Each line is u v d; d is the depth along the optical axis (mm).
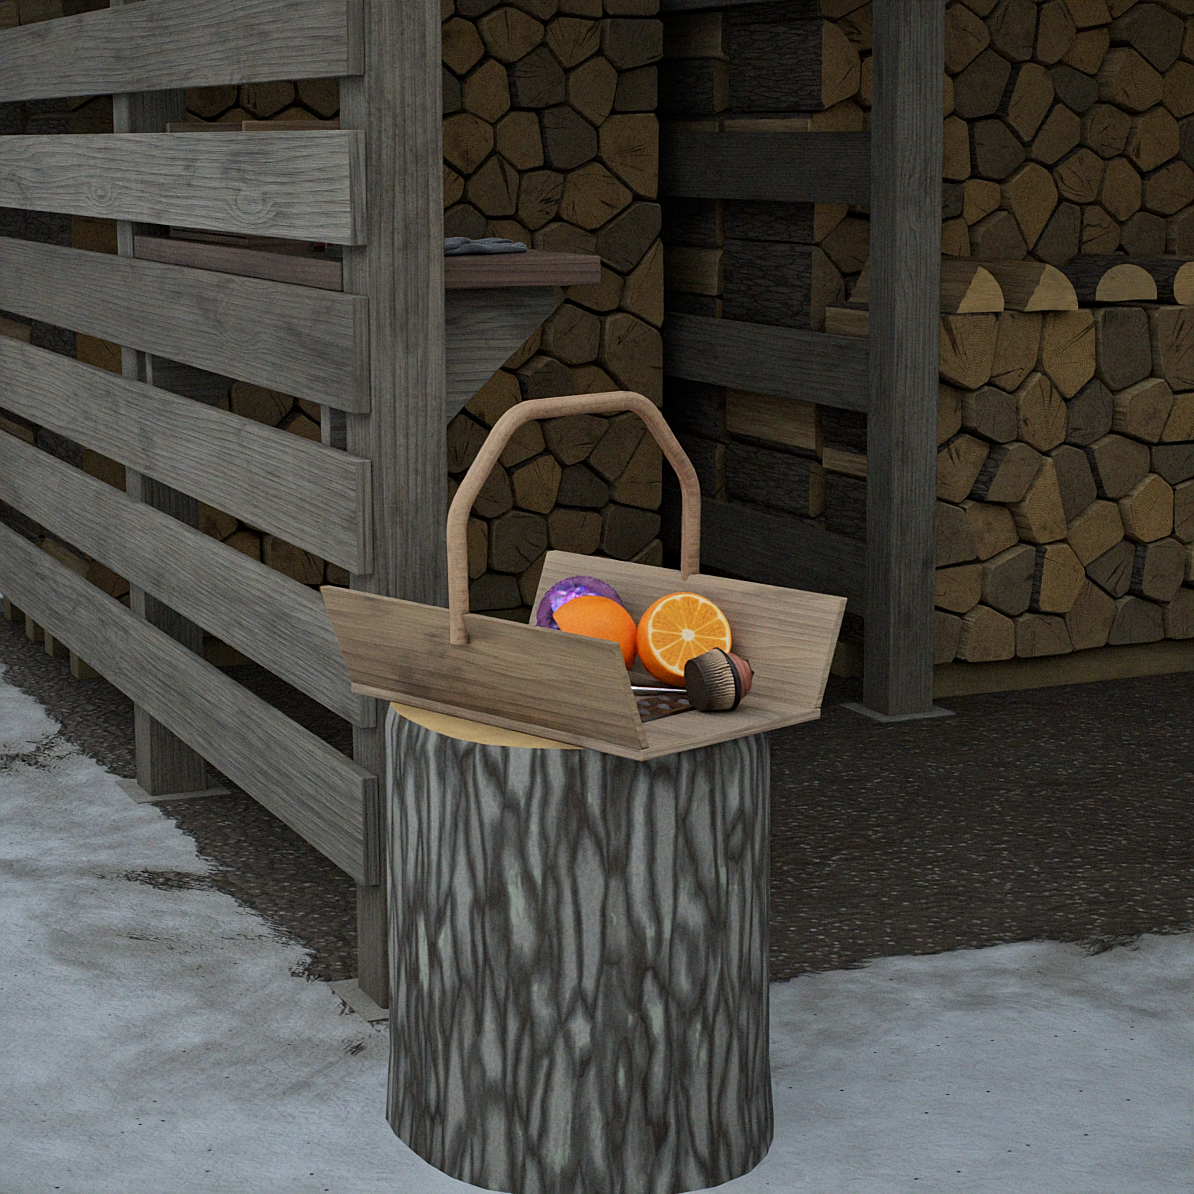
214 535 5053
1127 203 5291
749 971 2592
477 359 3189
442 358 3000
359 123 2935
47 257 4426
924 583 4648
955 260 5011
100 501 4191
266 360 3270
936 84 4494
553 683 2478
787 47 5045
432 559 3035
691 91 5444
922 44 4470
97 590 4316
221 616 3560
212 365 3506
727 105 5371
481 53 5138
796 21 5010
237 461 3428
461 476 5259
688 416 5580
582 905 2506
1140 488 4885
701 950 2536
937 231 4542
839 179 4752
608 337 5323
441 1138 2617
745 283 5283
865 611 4711
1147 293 4820
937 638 4756
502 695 2550
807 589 4987
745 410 5331
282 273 3253
